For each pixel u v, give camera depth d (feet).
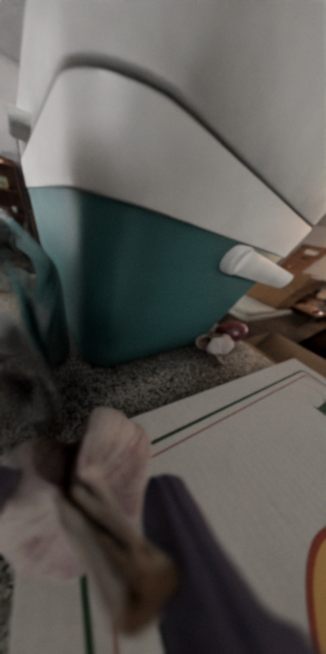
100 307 0.393
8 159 6.310
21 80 0.358
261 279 0.539
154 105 0.165
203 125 0.197
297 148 0.269
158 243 0.292
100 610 0.199
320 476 0.392
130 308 0.410
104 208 0.236
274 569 0.257
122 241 0.271
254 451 0.405
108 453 0.186
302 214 0.417
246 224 0.348
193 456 0.364
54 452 0.212
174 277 0.388
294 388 0.655
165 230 0.277
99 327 0.455
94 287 0.351
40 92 0.245
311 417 0.546
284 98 0.208
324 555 0.282
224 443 0.405
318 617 0.230
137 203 0.227
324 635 0.219
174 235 0.293
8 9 3.897
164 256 0.322
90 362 0.641
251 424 0.468
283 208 0.362
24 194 7.865
